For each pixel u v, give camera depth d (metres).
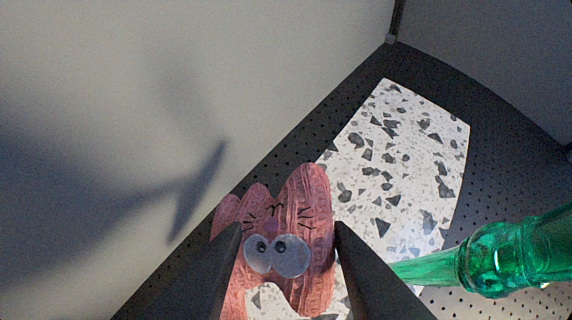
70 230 0.107
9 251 0.056
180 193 0.215
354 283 0.073
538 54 0.218
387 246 0.234
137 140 0.139
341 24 0.289
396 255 0.226
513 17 0.222
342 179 0.297
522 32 0.224
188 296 0.063
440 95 0.388
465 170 0.278
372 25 0.394
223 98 0.196
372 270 0.076
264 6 0.163
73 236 0.111
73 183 0.101
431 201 0.258
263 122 0.277
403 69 0.449
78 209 0.110
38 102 0.060
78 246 0.117
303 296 0.092
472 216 0.232
